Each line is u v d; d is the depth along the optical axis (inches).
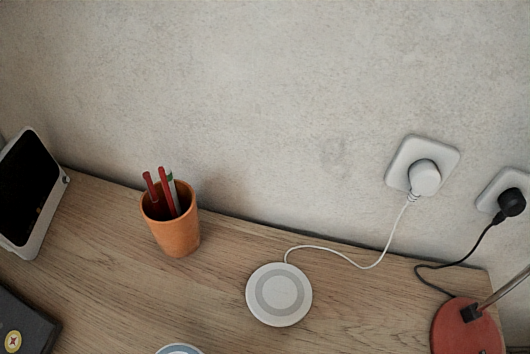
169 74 11.17
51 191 15.73
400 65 8.15
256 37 9.03
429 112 9.00
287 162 13.18
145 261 14.17
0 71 13.71
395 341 11.30
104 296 12.24
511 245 12.42
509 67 6.40
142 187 18.79
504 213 9.56
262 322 12.20
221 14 8.64
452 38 6.72
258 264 14.68
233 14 8.55
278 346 11.31
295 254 15.29
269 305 12.51
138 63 11.07
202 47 9.84
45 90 14.00
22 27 10.50
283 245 15.72
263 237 16.06
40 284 11.91
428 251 15.18
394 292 13.46
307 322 12.27
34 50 11.65
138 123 14.01
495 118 7.94
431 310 12.45
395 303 12.94
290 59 9.34
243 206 16.87
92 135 16.03
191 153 14.62
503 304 18.17
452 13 6.14
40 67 12.57
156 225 11.84
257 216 17.24
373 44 7.97
